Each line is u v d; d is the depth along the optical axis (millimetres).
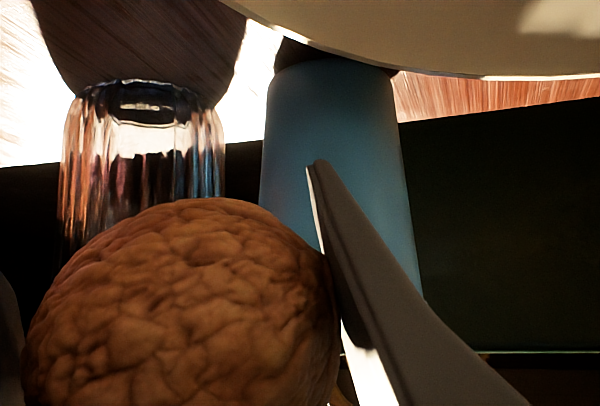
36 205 3630
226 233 73
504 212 741
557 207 730
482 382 56
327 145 217
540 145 739
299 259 77
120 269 71
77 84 253
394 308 63
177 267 69
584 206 725
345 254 69
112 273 71
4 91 259
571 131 734
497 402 55
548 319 723
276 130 226
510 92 272
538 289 727
